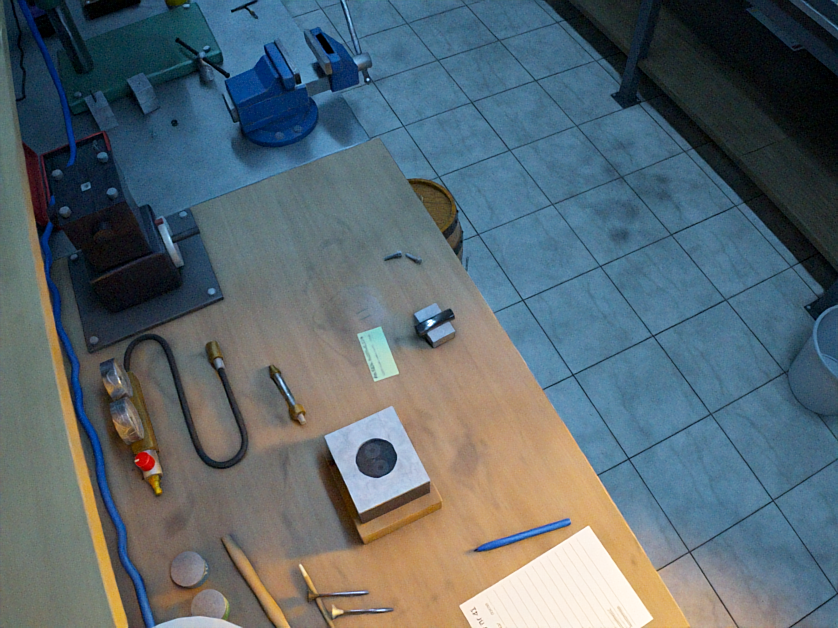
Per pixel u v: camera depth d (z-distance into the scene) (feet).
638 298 7.099
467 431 3.270
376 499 2.793
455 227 6.211
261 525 3.060
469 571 2.925
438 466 3.183
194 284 3.737
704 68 7.944
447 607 2.848
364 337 3.557
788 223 7.566
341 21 9.777
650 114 8.553
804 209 6.754
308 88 4.473
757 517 5.839
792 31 5.678
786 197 6.844
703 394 6.495
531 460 3.181
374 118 8.648
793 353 6.687
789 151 7.191
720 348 6.752
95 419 3.360
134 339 3.564
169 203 4.320
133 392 3.325
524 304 7.107
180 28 5.133
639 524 5.866
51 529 1.372
